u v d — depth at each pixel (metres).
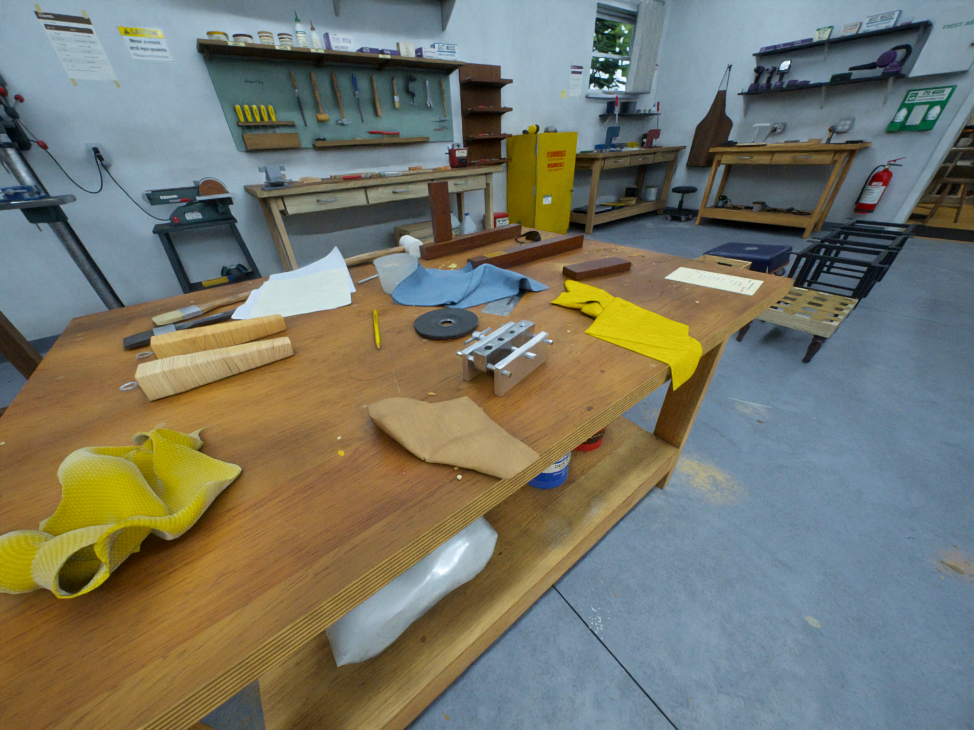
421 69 2.950
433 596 0.673
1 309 2.123
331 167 2.856
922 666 0.772
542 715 0.736
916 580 0.916
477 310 0.714
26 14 1.767
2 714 0.219
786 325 1.767
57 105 1.937
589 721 0.725
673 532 1.059
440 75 3.041
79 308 2.323
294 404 0.475
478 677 0.794
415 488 0.348
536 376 0.503
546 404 0.449
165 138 2.233
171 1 2.021
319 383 0.516
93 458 0.319
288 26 2.356
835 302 1.822
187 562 0.295
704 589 0.923
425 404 0.442
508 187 3.937
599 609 0.896
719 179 4.576
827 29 3.350
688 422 1.011
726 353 1.892
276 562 0.292
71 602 0.273
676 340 0.559
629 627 0.860
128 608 0.267
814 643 0.815
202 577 0.284
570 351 0.558
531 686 0.776
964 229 3.707
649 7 3.943
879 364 1.737
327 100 2.637
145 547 0.309
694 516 1.100
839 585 0.915
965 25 2.785
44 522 0.335
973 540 0.995
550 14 3.430
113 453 0.365
